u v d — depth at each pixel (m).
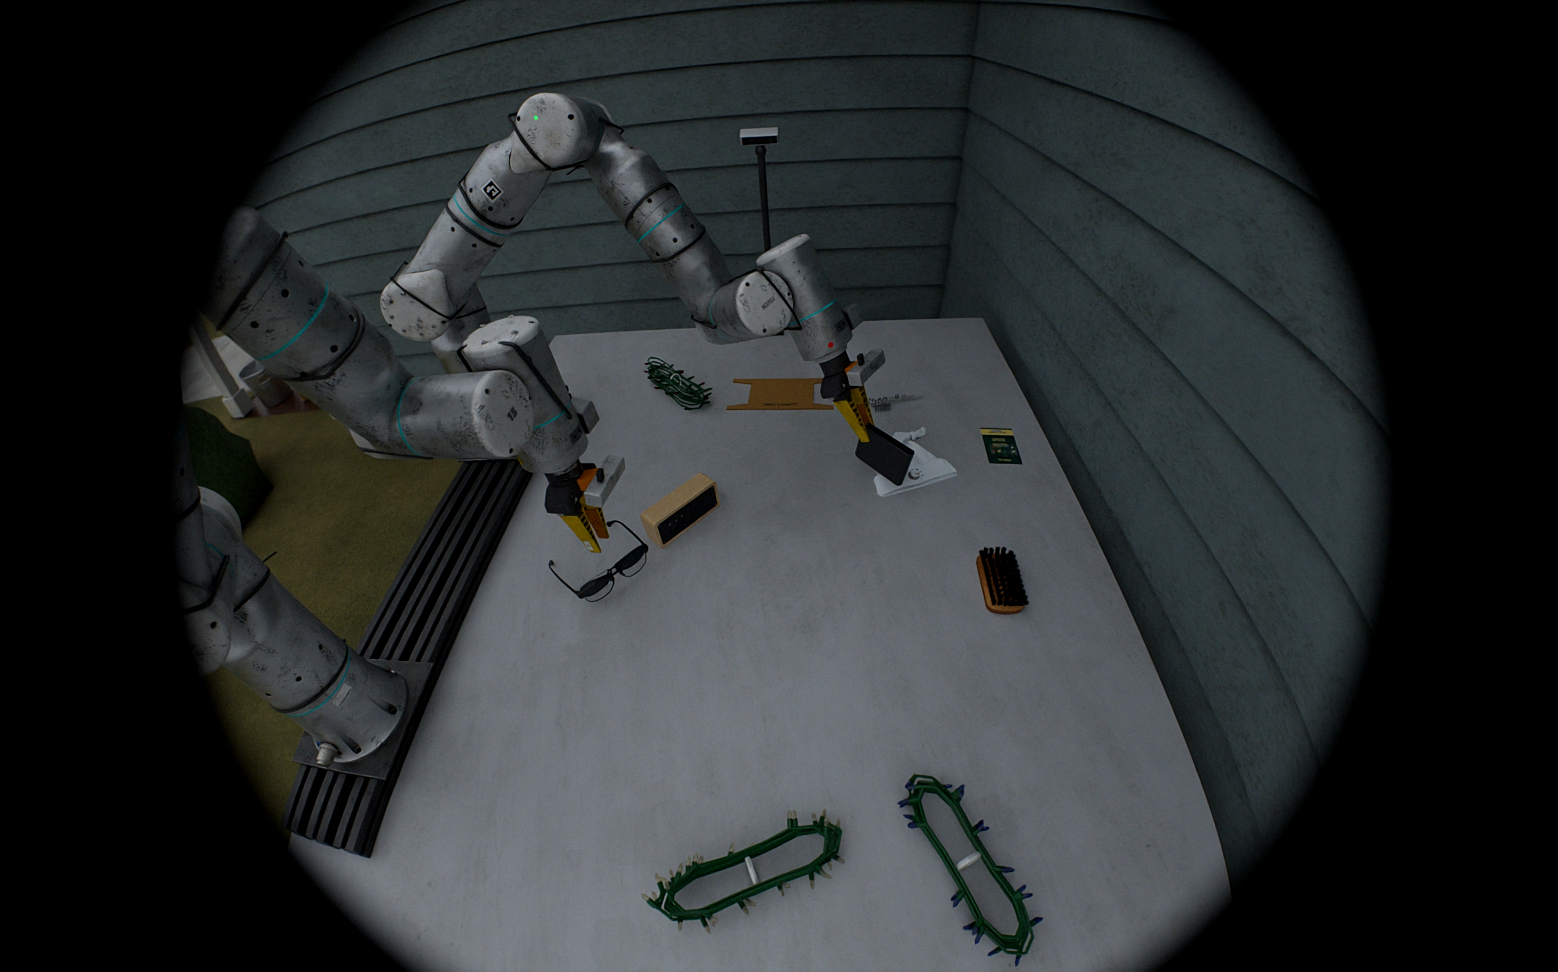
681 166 1.797
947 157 1.783
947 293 2.096
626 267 2.064
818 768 0.701
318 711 0.610
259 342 0.415
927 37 1.517
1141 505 0.913
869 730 0.734
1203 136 0.670
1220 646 0.712
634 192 0.800
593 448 1.211
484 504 1.074
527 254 2.009
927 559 0.939
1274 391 0.604
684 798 0.681
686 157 1.779
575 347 1.554
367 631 0.835
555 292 2.124
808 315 0.875
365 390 0.514
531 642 0.859
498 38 1.482
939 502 1.035
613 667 0.822
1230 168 0.628
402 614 0.859
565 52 1.535
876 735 0.728
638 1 1.442
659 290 2.125
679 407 1.307
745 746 0.727
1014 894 0.532
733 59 1.566
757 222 1.947
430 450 0.586
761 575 0.933
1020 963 0.521
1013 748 0.701
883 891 0.591
